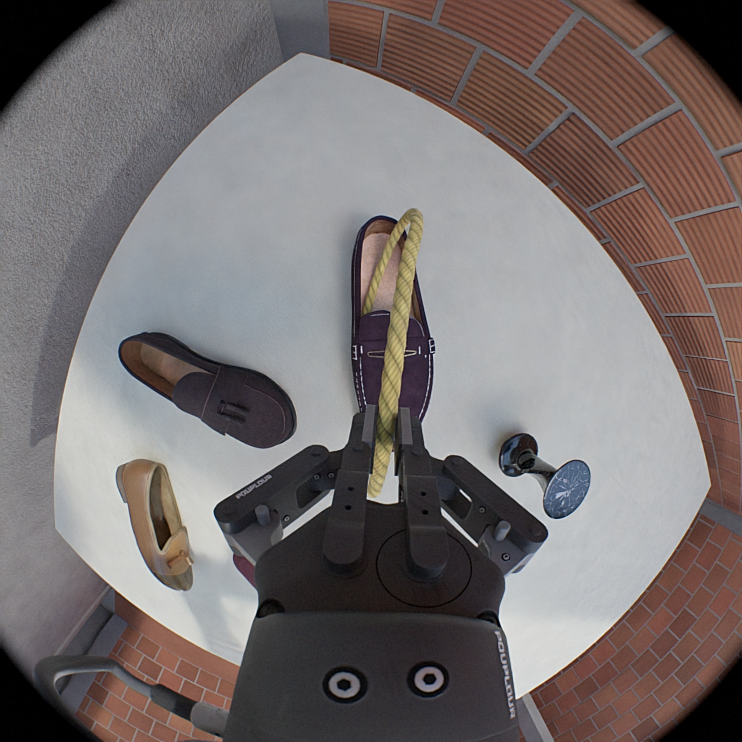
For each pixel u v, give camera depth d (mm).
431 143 348
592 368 415
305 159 339
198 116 410
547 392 412
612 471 451
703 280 337
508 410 410
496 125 445
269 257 356
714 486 852
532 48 197
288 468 116
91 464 367
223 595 421
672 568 1050
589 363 413
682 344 555
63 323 410
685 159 171
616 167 326
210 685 1236
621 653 903
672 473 488
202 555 405
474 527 112
